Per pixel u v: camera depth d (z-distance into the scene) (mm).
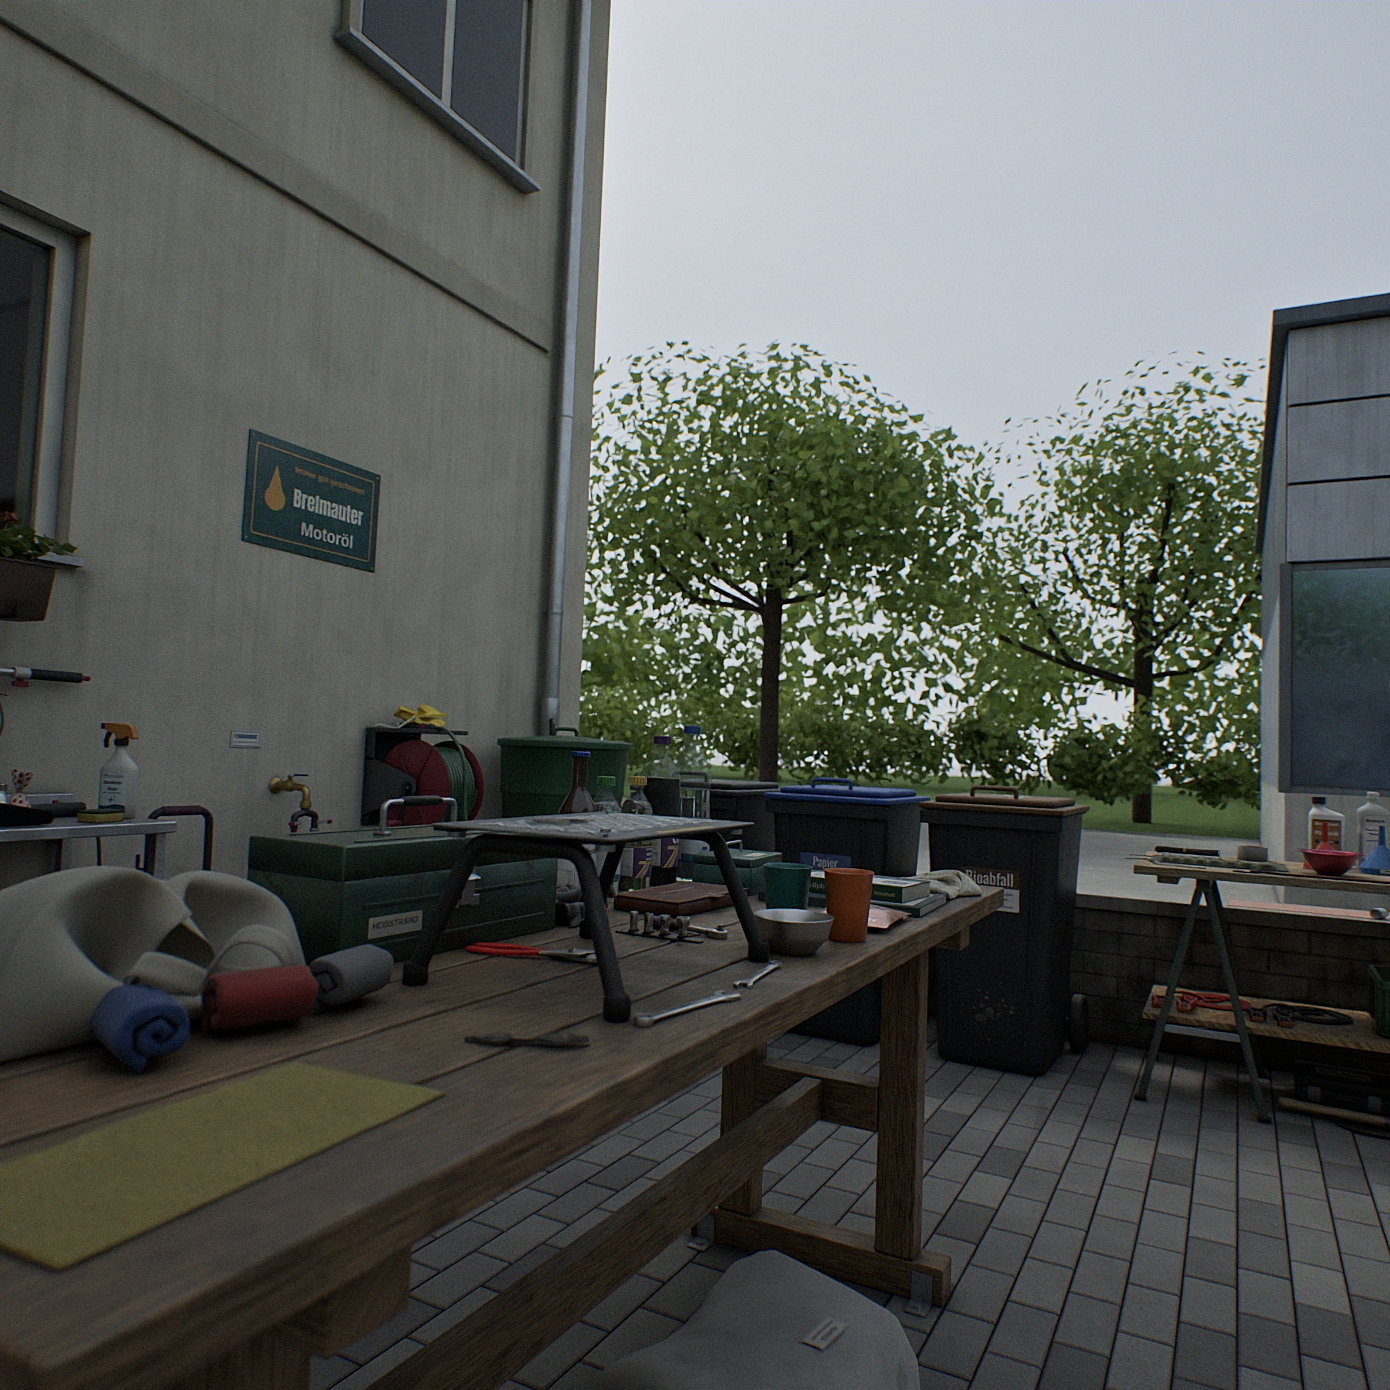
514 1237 2166
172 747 3337
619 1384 1375
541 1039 906
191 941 996
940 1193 2465
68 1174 608
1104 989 3880
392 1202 605
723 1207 2178
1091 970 3906
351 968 991
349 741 4002
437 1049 890
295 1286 543
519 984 1142
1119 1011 3850
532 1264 2055
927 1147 2754
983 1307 1958
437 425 4427
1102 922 3899
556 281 5188
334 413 3924
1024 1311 1951
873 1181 2533
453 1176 652
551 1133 745
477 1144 684
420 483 4338
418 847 1258
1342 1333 1916
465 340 4583
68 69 3026
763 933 1372
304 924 1183
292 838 1225
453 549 4523
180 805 3364
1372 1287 2091
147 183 3247
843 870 1539
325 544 3884
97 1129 676
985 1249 2192
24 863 2933
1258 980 3645
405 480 4260
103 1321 464
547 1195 2375
